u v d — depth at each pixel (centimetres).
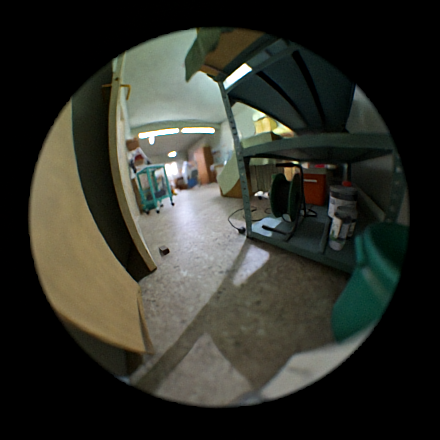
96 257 17.4
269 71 16.6
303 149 40.0
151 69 57.5
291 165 41.3
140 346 10.4
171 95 149.8
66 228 9.3
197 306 27.8
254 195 149.5
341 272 21.3
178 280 39.3
